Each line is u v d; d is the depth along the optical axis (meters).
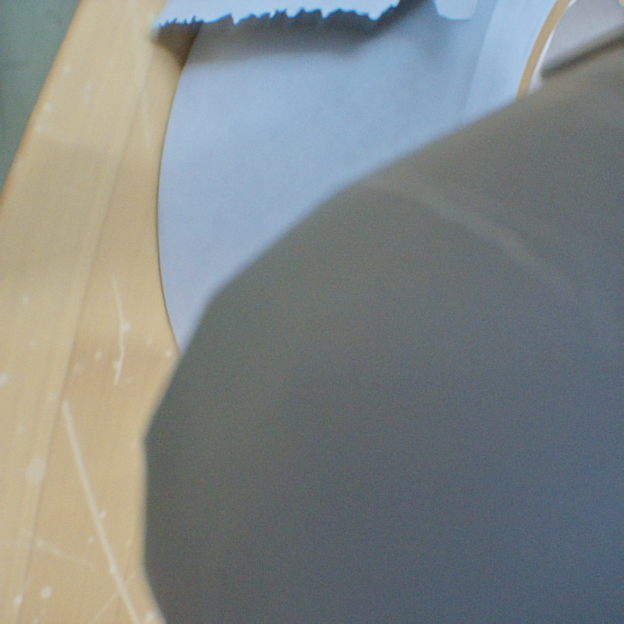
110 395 0.106
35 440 0.097
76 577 0.108
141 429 0.113
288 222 0.091
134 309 0.106
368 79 0.084
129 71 0.095
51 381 0.097
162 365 0.114
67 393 0.100
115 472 0.110
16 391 0.092
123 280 0.103
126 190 0.100
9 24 0.063
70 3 0.079
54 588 0.105
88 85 0.090
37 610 0.102
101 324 0.102
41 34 0.073
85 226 0.096
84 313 0.099
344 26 0.088
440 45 0.080
